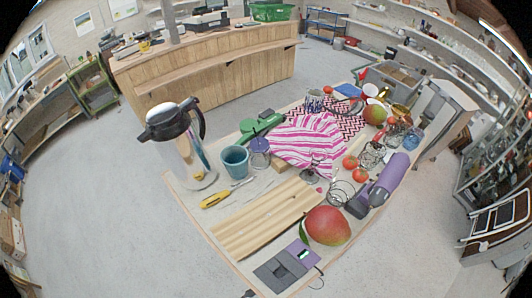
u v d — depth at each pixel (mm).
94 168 1581
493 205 856
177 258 1118
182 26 1150
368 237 1200
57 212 1214
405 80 946
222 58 1513
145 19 2074
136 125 1968
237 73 1904
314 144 667
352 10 2960
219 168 647
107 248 1095
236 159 616
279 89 2329
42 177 1470
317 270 439
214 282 1029
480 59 1470
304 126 749
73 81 1921
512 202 602
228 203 568
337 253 466
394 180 363
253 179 620
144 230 1229
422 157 1387
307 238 498
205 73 1657
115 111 2193
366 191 500
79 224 1183
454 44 1797
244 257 448
